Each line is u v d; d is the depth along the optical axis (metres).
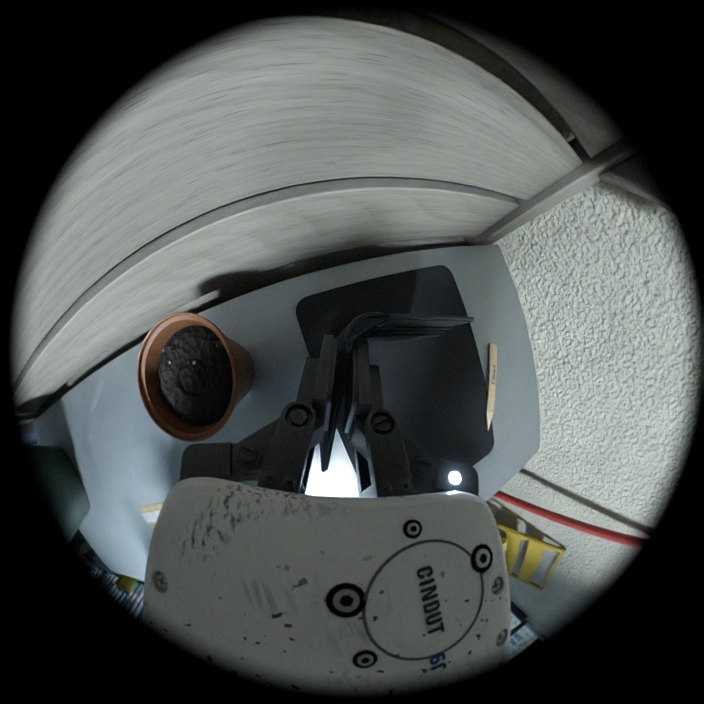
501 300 0.261
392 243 0.250
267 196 0.100
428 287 0.226
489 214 0.184
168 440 0.155
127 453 0.134
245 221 0.105
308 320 0.195
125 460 0.131
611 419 0.158
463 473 0.061
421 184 0.126
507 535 0.382
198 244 0.101
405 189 0.123
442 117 0.056
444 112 0.052
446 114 0.053
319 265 0.227
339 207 0.129
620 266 0.109
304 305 0.195
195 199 0.067
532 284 0.282
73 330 0.065
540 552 0.256
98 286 0.067
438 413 0.222
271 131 0.050
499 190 0.131
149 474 0.141
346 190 0.112
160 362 0.108
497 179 0.114
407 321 0.102
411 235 0.212
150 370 0.101
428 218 0.178
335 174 0.093
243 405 0.180
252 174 0.071
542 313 0.281
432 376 0.222
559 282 0.226
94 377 0.125
